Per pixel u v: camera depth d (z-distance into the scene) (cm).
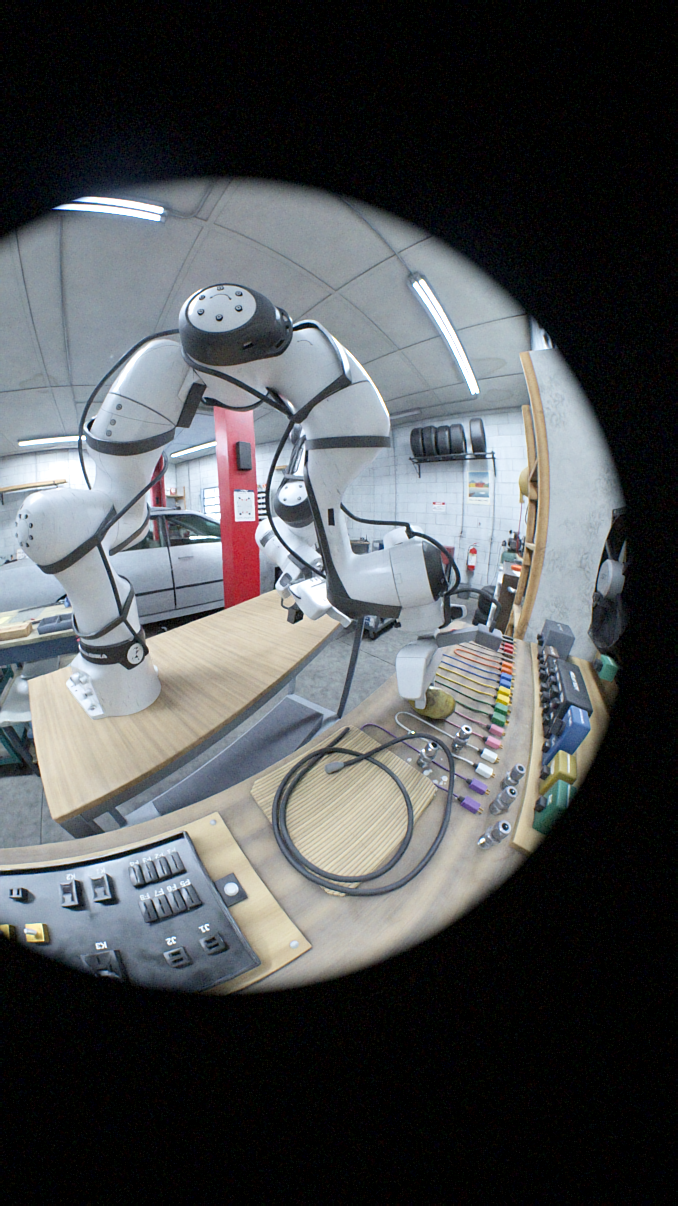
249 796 24.7
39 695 39.4
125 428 24.3
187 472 702.5
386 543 35.0
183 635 67.6
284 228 48.0
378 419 19.0
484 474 232.8
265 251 69.0
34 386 192.3
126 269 77.5
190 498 722.2
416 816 15.8
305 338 17.4
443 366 147.5
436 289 58.0
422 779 20.4
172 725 34.8
